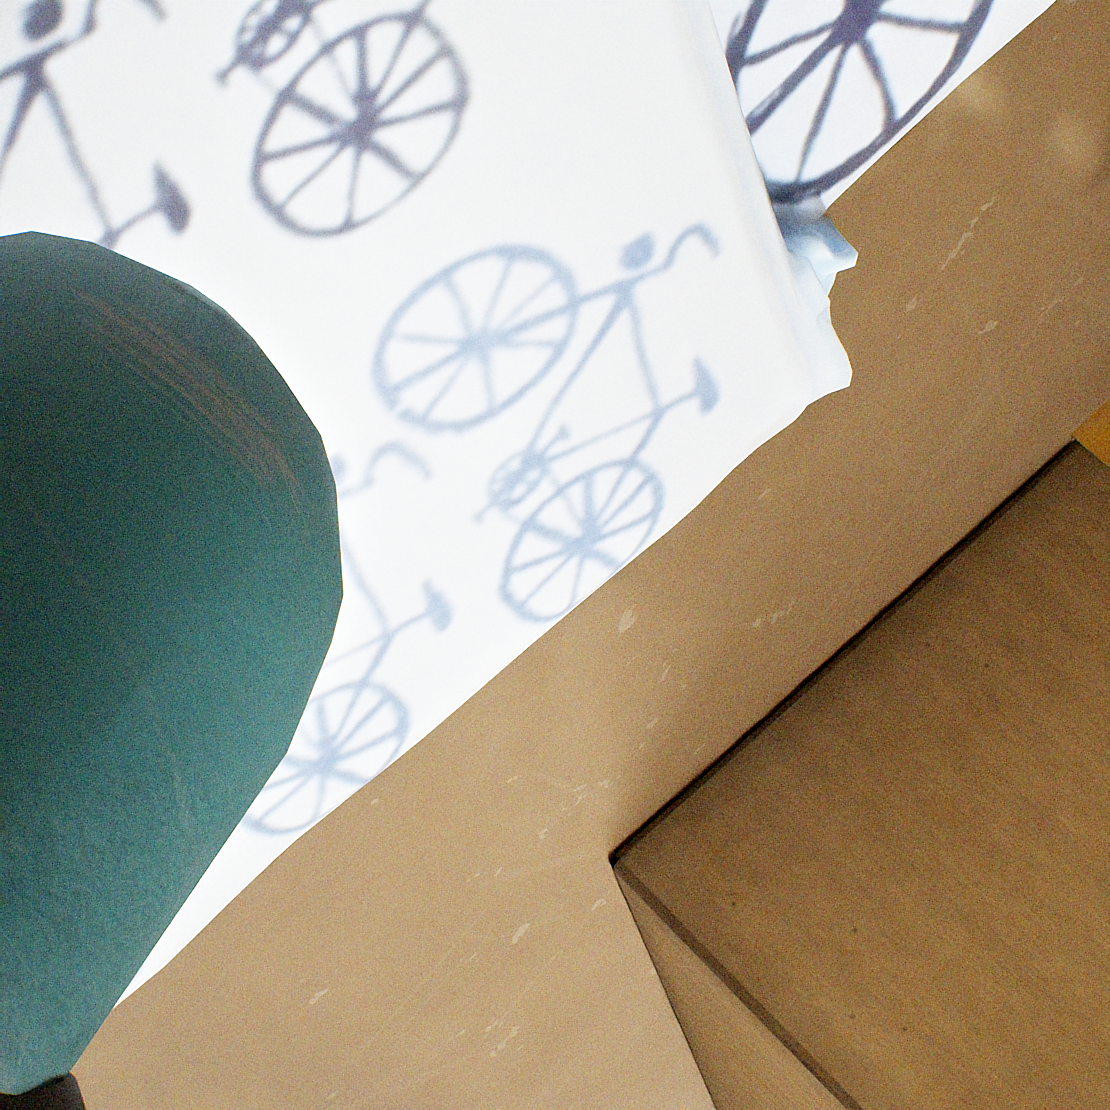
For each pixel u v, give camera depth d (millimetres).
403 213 194
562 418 222
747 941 336
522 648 242
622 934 369
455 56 186
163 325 117
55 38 158
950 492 343
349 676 227
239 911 284
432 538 222
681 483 241
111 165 170
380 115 185
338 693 227
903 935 332
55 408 111
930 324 304
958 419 329
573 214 205
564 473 227
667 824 345
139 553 111
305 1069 325
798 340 238
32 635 107
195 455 114
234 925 285
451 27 184
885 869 336
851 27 232
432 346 207
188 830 115
